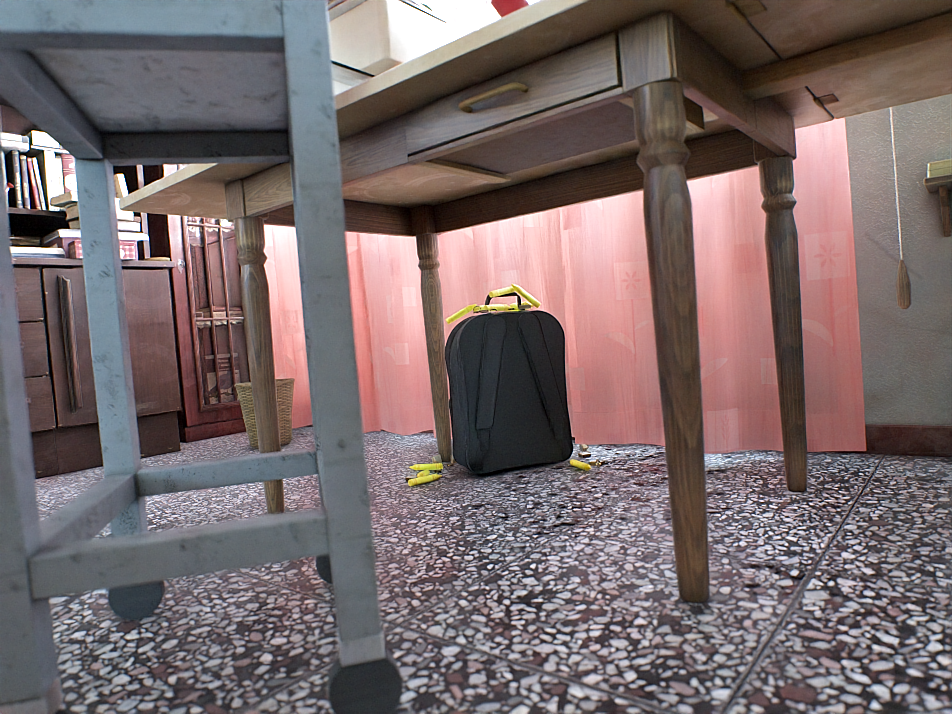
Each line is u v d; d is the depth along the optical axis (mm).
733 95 924
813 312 1368
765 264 1492
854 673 612
